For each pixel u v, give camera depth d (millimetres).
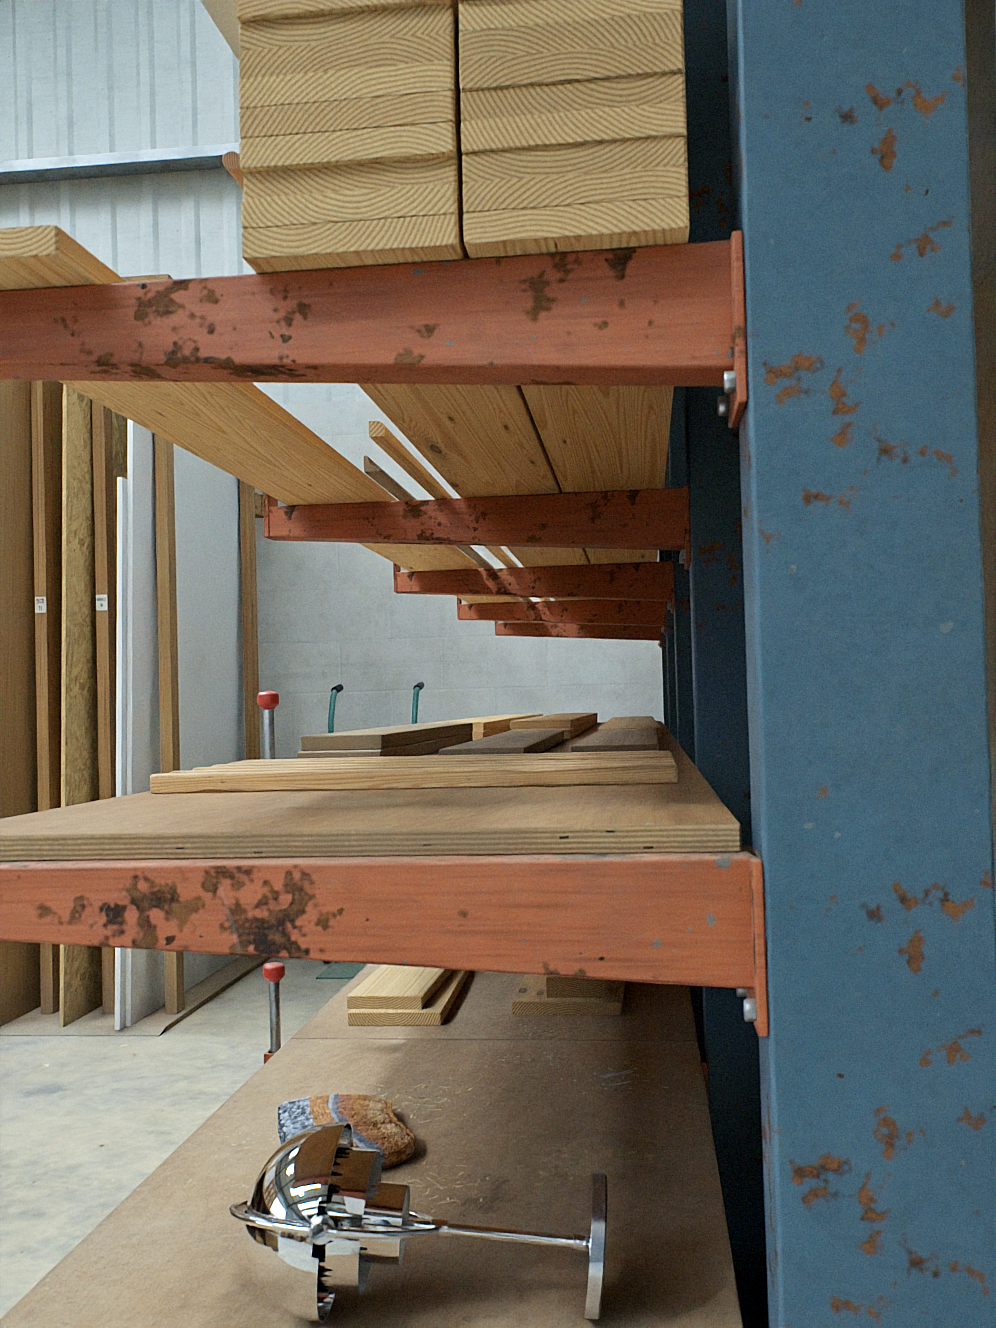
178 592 4583
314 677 5420
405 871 821
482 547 5345
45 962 4343
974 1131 760
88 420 4360
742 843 1712
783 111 788
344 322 835
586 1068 1635
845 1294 767
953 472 771
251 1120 1466
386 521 1798
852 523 777
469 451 1462
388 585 5390
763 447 785
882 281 779
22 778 4333
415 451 5390
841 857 773
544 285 819
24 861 880
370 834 851
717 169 1738
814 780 776
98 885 846
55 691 4421
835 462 779
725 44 1741
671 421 2683
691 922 798
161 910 841
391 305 831
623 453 1499
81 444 4304
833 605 777
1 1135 3160
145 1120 3241
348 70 813
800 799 777
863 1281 766
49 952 4342
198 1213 1201
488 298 824
